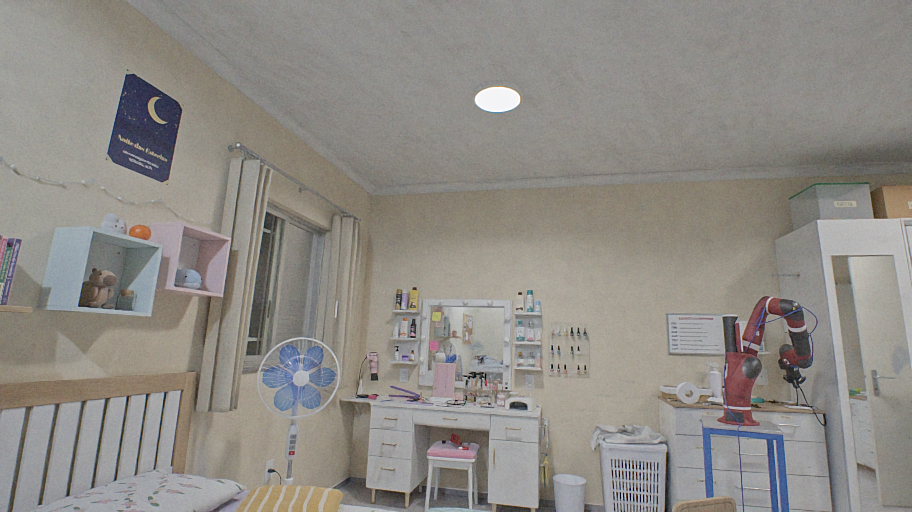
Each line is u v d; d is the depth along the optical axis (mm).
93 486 1592
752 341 2497
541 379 3444
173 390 1924
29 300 1405
